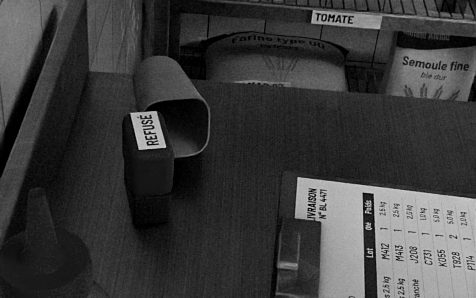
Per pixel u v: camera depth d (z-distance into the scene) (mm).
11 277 394
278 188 784
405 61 1918
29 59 782
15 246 410
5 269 398
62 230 420
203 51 2349
